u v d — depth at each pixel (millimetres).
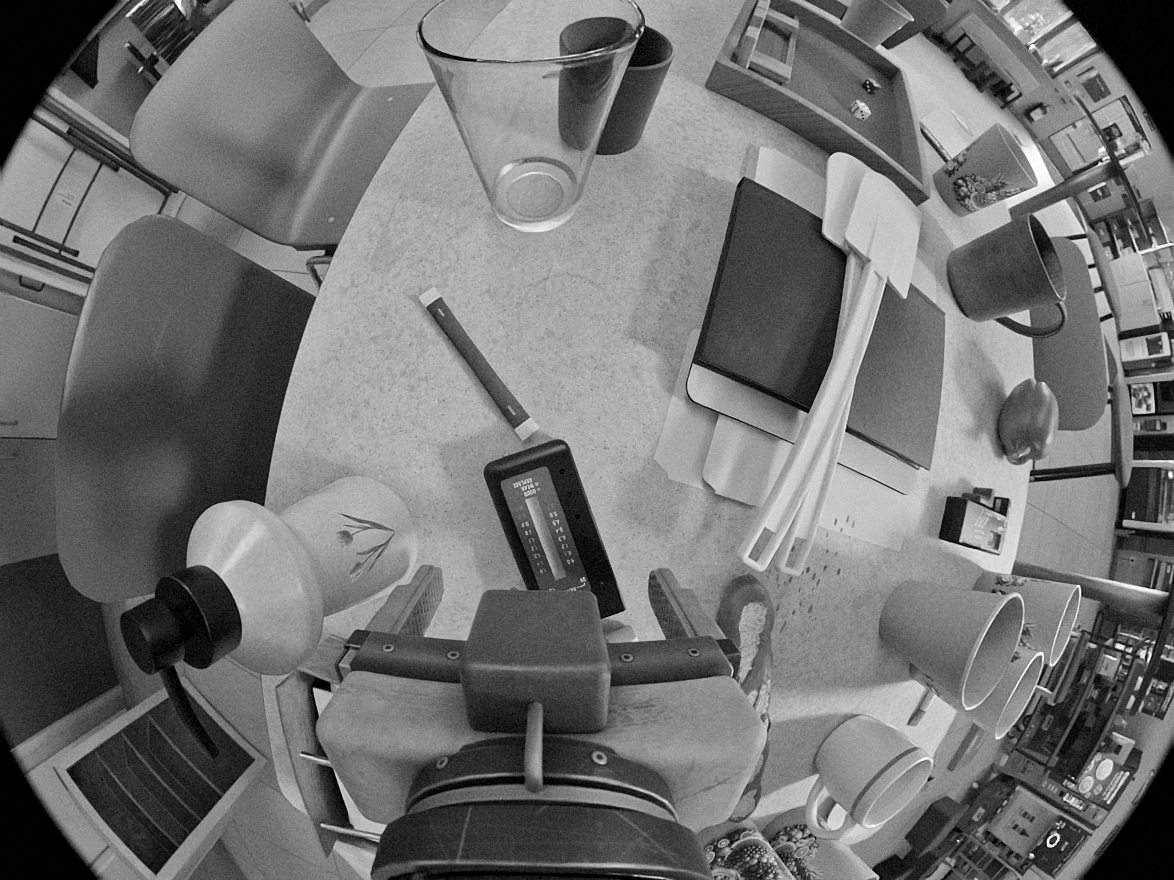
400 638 106
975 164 200
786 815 247
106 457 177
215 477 334
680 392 239
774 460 242
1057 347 341
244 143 317
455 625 226
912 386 239
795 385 224
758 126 248
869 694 258
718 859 201
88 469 155
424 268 224
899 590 251
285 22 228
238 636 82
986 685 159
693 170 241
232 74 216
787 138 250
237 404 350
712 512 241
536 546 211
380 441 222
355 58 885
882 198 222
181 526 287
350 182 494
